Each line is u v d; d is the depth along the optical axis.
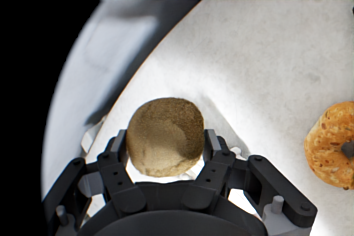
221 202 0.105
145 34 0.256
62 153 0.292
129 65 0.302
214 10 0.190
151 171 0.132
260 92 0.236
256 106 0.244
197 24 0.197
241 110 0.247
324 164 0.244
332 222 0.317
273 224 0.114
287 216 0.121
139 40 0.257
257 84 0.232
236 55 0.216
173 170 0.141
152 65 0.219
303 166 0.278
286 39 0.207
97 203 0.355
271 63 0.220
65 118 0.222
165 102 0.128
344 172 0.249
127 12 0.171
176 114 0.130
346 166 0.251
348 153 0.266
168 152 0.132
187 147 0.139
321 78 0.226
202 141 0.152
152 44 0.307
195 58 0.217
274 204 0.119
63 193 0.064
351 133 0.226
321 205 0.304
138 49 0.280
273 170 0.141
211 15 0.193
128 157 0.138
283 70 0.223
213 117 0.252
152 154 0.127
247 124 0.255
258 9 0.191
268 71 0.224
